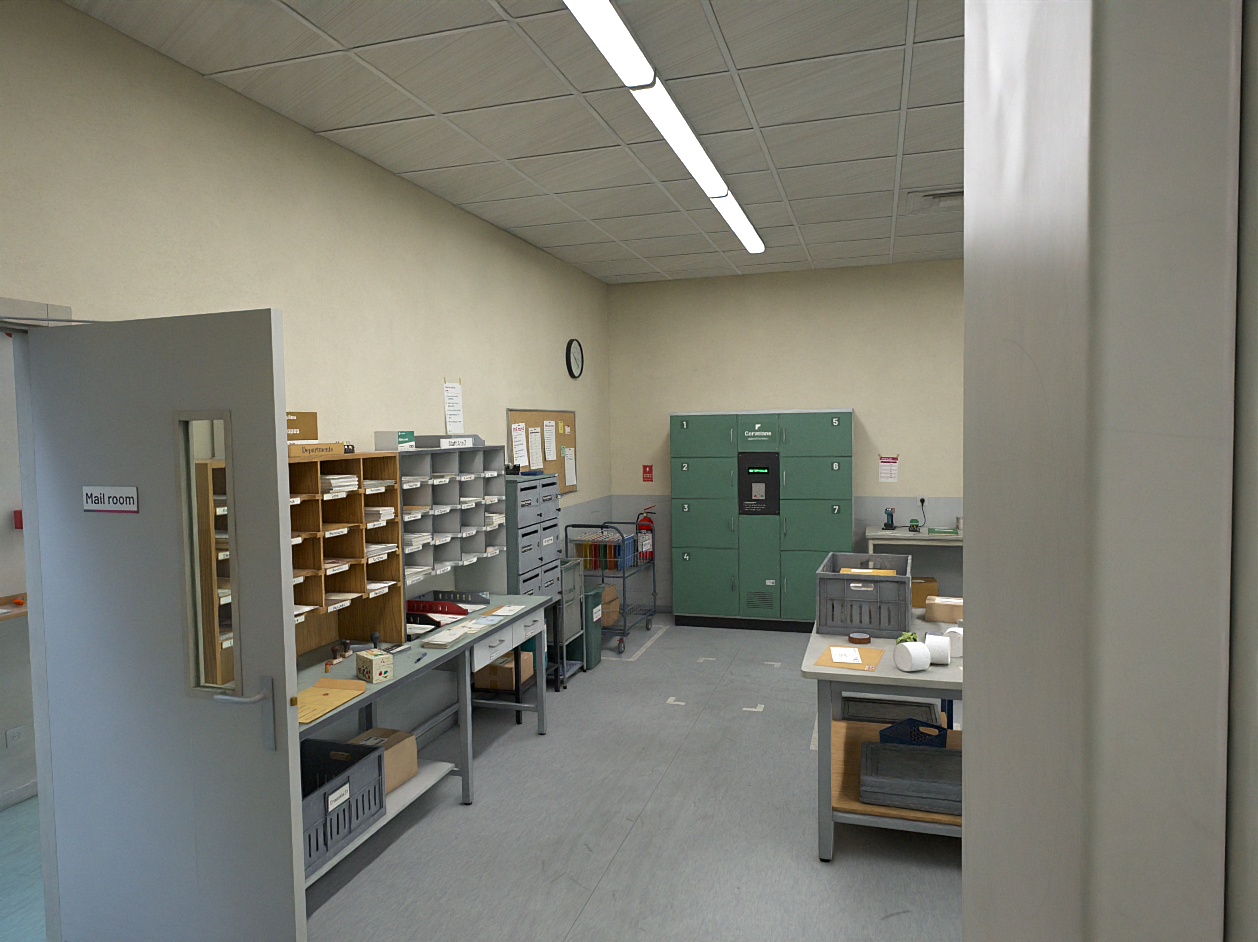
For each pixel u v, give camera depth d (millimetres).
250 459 2125
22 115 2374
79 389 2322
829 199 4817
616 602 6489
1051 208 114
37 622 2482
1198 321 90
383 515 3476
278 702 2138
